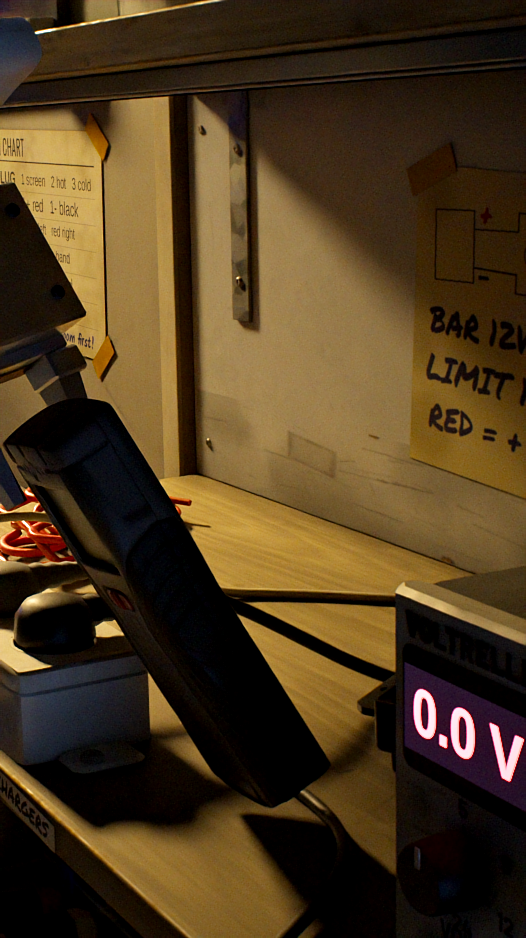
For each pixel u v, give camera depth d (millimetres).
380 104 1004
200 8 631
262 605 931
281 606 928
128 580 594
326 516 1116
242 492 1214
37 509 1064
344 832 618
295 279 1118
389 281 1017
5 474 629
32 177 1536
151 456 1373
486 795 427
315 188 1082
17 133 1558
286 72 640
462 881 427
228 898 584
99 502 585
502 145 904
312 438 1121
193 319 1260
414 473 1016
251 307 1175
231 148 1170
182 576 594
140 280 1354
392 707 670
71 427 584
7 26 610
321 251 1084
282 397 1151
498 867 427
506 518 938
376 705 675
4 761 720
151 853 623
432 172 963
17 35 611
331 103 1053
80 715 719
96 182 1408
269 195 1136
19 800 695
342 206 1055
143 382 1371
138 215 1344
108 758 707
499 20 473
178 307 1269
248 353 1188
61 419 599
